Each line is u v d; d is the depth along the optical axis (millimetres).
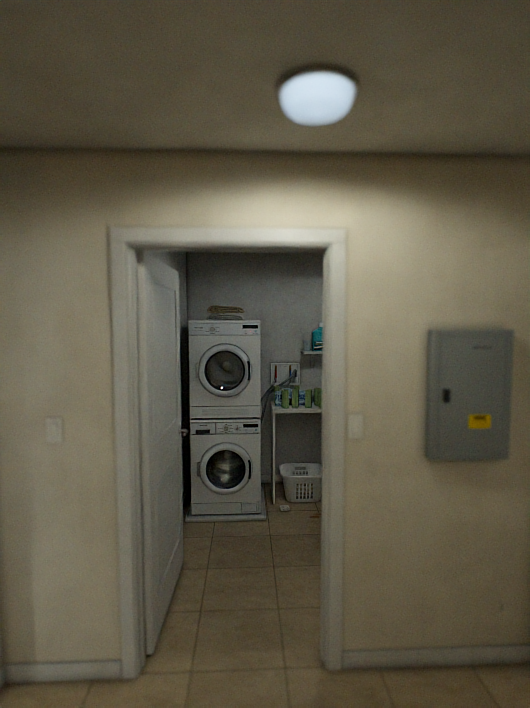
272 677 2123
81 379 2013
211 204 1984
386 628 2171
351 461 2101
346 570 2140
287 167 1988
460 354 2019
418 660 2182
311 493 4227
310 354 4646
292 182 1994
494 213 2048
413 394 2092
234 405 3830
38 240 1960
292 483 4149
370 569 2145
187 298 4543
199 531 3617
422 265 2049
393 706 1960
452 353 2017
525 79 1396
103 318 1998
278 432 4690
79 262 1975
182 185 1972
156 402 2363
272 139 1845
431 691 2040
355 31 1164
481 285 2069
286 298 4591
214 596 2755
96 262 1979
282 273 4571
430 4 1066
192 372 3792
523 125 1721
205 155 1968
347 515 2120
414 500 2130
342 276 2024
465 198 2036
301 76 1332
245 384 3778
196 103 1542
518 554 2176
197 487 3867
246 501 3897
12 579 2065
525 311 2089
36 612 2082
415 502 2131
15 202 1944
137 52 1251
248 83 1414
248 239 1991
